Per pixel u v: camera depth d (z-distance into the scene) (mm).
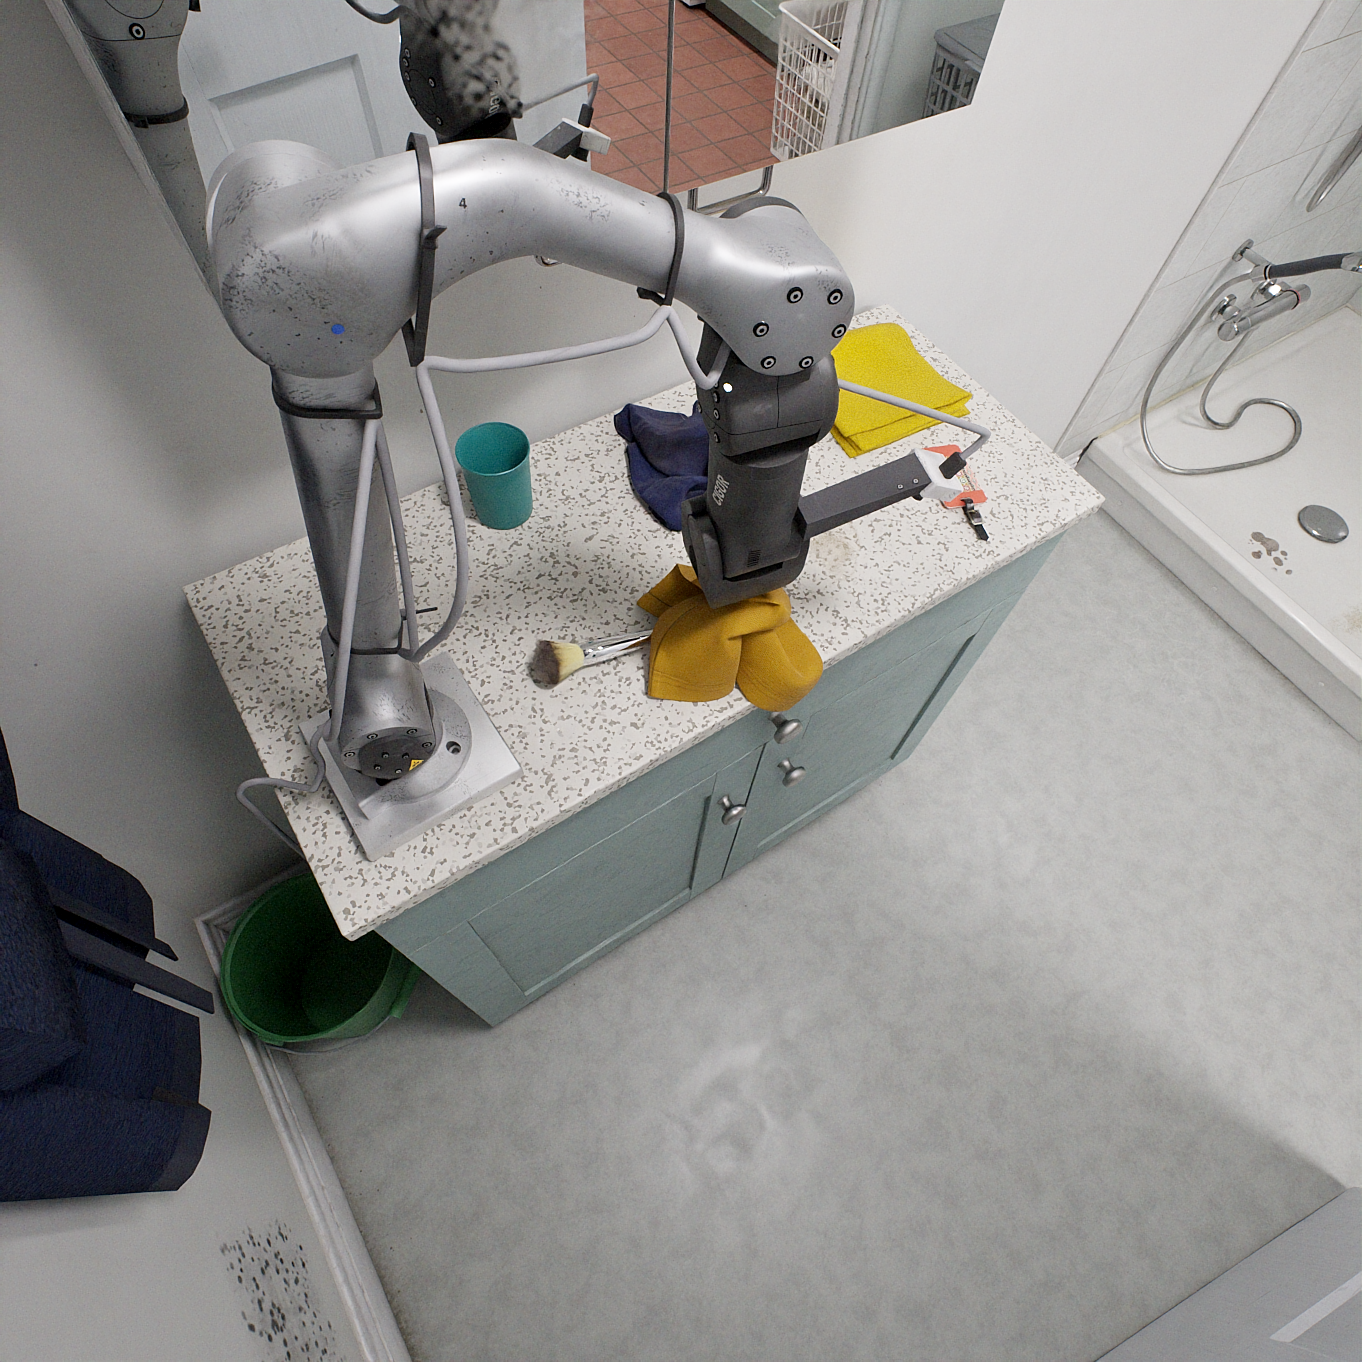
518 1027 1405
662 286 398
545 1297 1225
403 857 690
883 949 1519
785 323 420
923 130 931
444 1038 1387
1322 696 1843
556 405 935
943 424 998
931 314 1225
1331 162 1600
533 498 890
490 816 714
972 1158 1361
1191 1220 1342
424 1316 1204
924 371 1024
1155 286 1570
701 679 760
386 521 473
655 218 374
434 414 375
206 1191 931
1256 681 1883
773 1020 1444
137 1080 717
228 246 312
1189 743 1788
